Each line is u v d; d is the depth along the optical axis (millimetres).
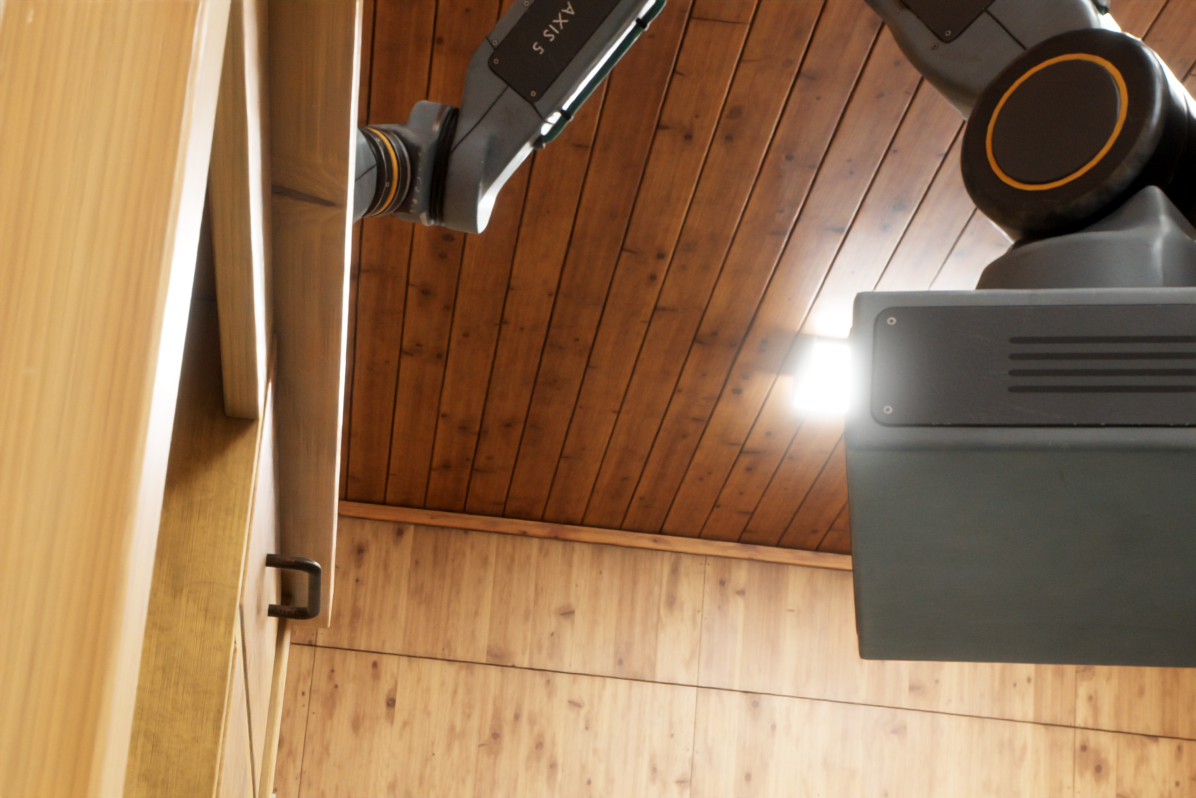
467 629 7048
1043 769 6993
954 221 5084
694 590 7105
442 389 6257
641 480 6730
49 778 572
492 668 7018
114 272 608
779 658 7057
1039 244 1130
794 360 5851
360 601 7060
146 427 598
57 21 627
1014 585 1127
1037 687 7059
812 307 5558
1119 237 1112
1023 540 1069
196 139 638
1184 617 1146
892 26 1273
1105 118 1135
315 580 1456
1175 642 1183
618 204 5169
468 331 5882
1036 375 975
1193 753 7021
